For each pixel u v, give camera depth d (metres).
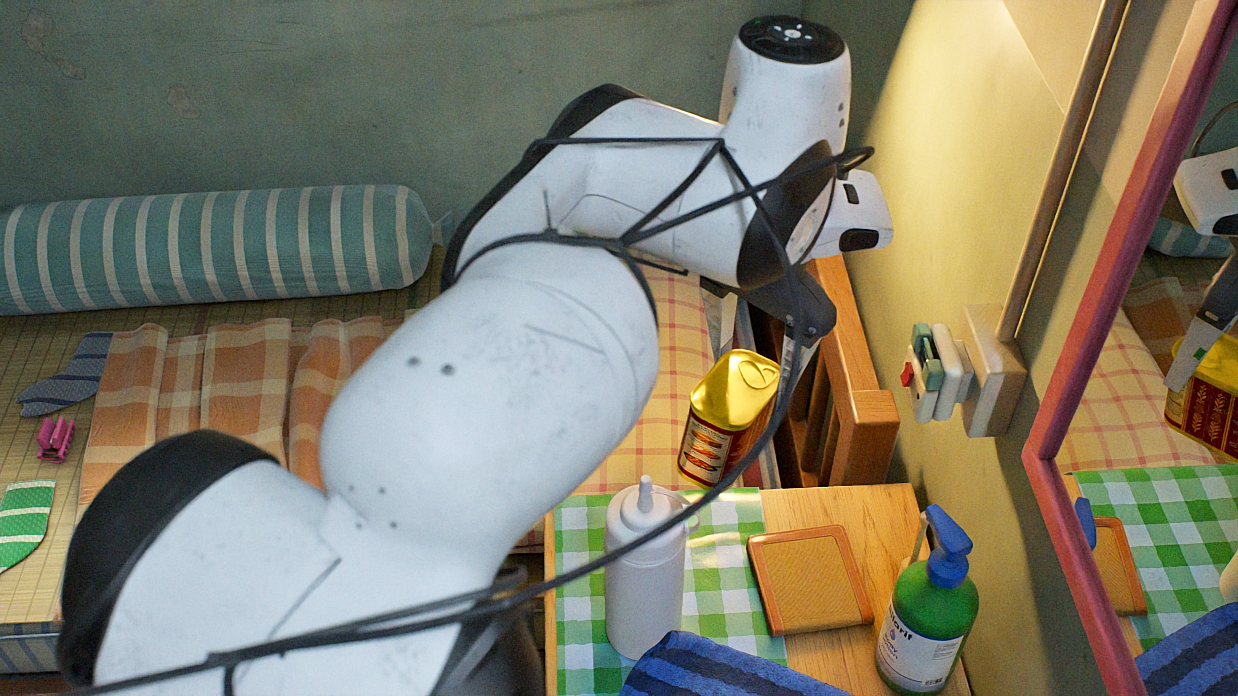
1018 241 0.961
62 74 1.820
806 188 0.719
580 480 0.522
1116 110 0.777
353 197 1.844
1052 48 0.875
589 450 0.512
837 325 1.356
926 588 0.980
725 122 0.782
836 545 1.163
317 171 1.983
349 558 0.471
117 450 1.683
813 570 1.141
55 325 1.881
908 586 0.993
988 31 1.008
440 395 0.460
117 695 0.449
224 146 1.935
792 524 1.199
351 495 0.469
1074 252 0.853
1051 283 0.897
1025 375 0.951
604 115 0.743
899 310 1.329
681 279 1.731
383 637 0.442
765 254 0.717
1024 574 0.979
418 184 2.015
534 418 0.478
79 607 0.458
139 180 1.976
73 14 1.748
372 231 1.823
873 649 1.100
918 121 1.224
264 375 1.778
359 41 1.808
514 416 0.471
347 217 1.823
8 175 1.953
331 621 0.456
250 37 1.792
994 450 1.039
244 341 1.826
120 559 0.461
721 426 0.957
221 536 0.466
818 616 1.107
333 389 1.771
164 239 1.801
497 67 1.855
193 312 1.900
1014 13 0.947
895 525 1.197
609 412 0.520
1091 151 0.817
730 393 0.986
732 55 0.749
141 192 1.994
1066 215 0.864
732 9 1.803
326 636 0.442
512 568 0.527
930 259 1.204
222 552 0.463
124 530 0.466
